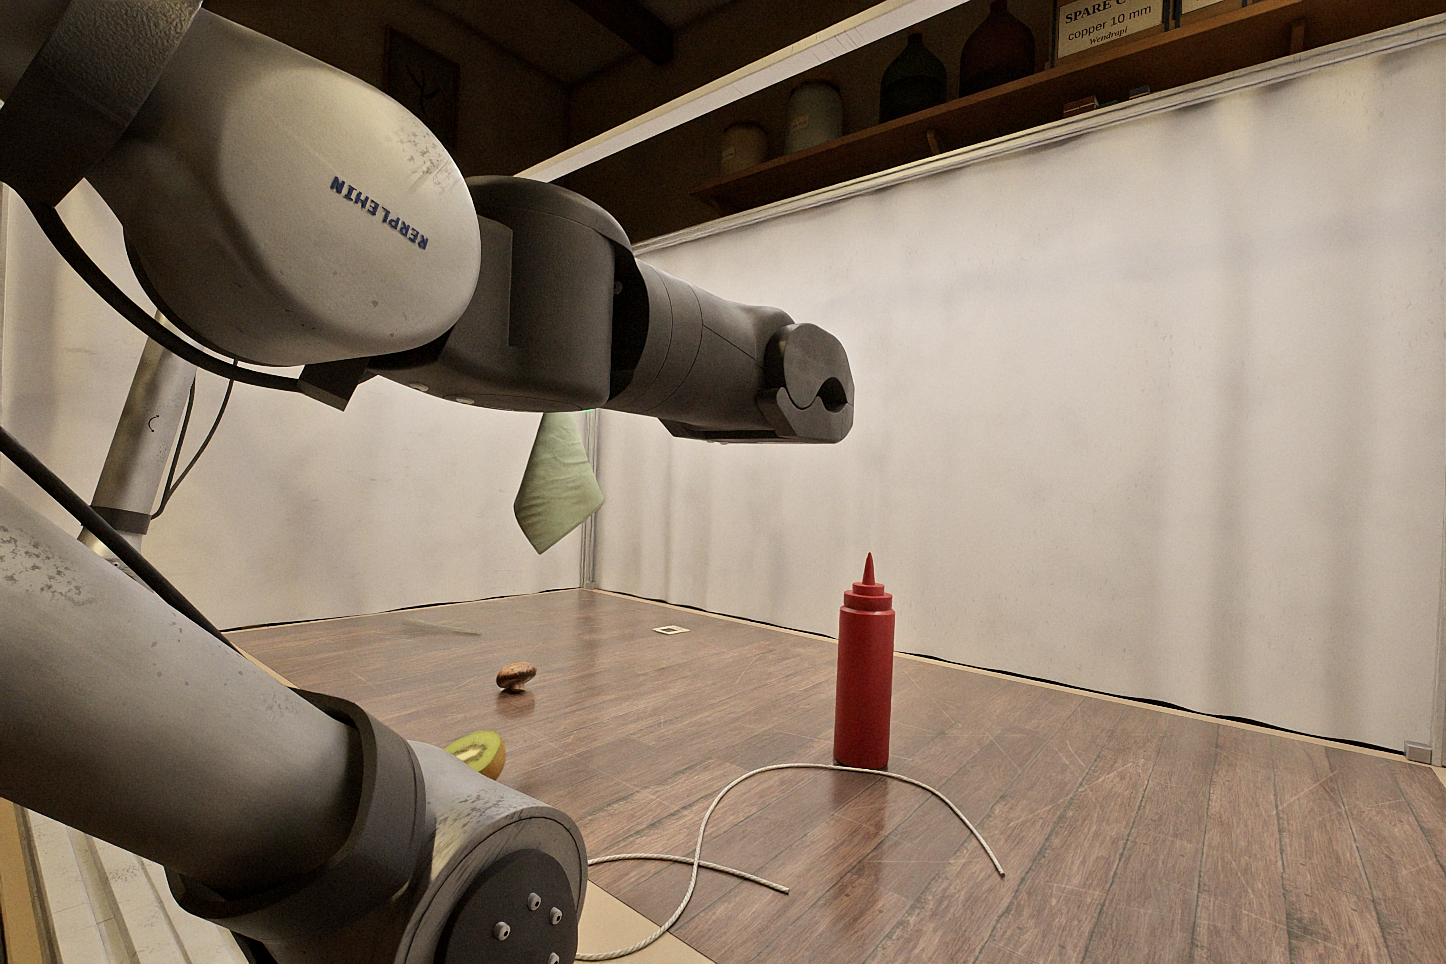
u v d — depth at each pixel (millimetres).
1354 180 754
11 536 119
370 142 154
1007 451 1002
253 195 135
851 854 481
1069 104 1442
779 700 820
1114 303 905
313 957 162
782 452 1257
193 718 140
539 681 856
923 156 1787
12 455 168
